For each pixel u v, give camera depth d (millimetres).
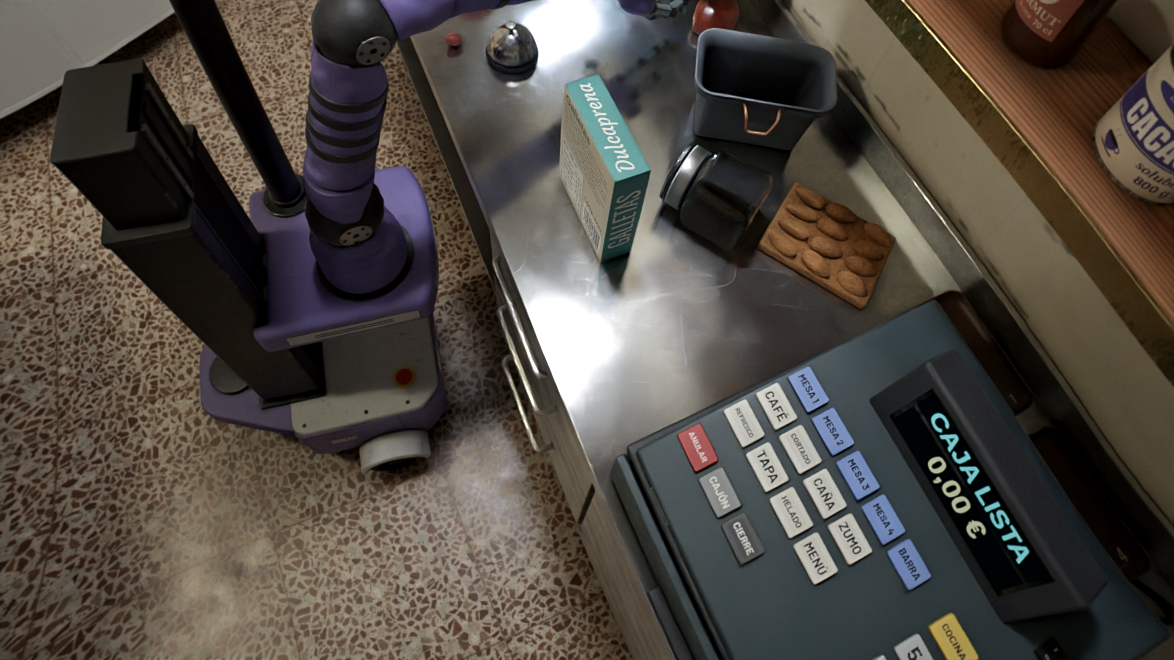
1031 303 986
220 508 1574
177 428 1655
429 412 1570
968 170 1023
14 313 1754
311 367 1467
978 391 735
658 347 976
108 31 2043
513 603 1549
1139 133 592
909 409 750
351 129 934
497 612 1535
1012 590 668
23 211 1902
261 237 1272
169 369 1727
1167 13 697
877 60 1127
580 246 1045
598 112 907
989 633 677
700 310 1012
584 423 911
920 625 684
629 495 799
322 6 830
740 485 760
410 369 1557
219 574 1504
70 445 1608
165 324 1786
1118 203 617
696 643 727
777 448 775
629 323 990
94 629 1448
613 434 908
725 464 770
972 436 694
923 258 1101
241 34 2322
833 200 1140
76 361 1707
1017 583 663
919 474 750
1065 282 920
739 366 975
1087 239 598
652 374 955
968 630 679
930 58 704
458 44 1215
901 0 716
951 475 715
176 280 1009
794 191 1119
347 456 1676
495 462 1709
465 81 1187
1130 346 850
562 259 1031
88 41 2009
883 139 1142
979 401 726
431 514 1630
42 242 1860
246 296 1114
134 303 1804
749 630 693
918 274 1084
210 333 1166
